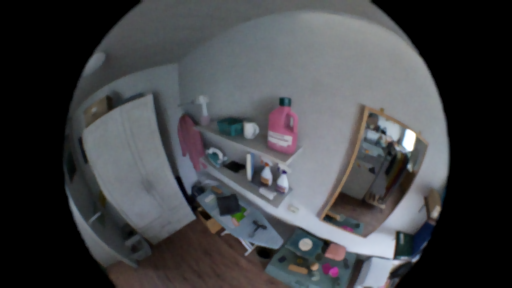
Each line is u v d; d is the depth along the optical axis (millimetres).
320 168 670
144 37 255
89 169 469
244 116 888
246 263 1257
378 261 368
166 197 1303
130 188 859
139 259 762
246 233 937
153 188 1121
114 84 586
